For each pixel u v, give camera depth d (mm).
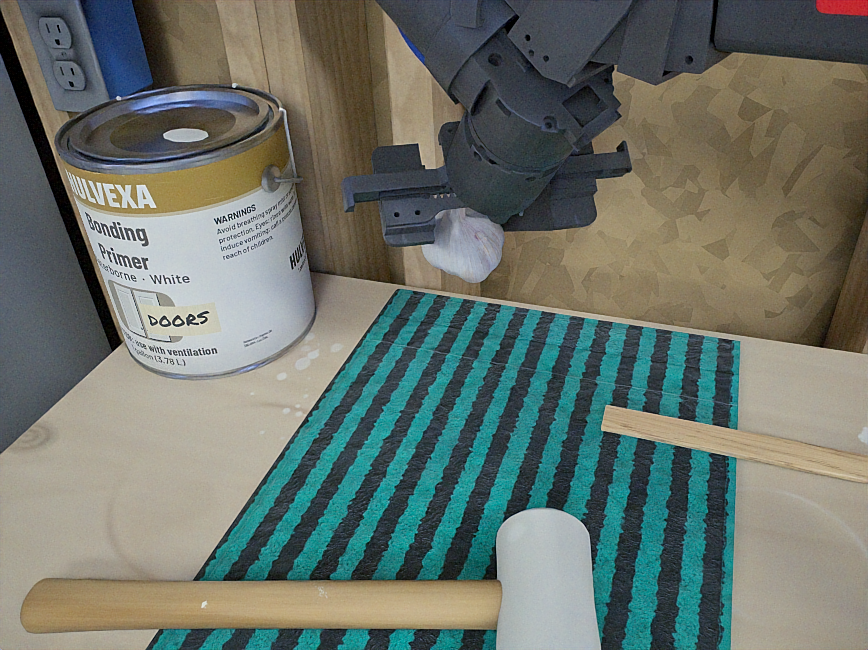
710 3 252
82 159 524
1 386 798
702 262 775
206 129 581
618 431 537
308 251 755
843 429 543
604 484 506
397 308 687
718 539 466
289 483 520
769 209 721
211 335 599
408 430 556
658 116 706
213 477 534
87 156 538
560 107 324
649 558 457
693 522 477
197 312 584
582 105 333
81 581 438
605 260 810
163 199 528
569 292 849
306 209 726
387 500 503
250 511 501
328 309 699
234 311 594
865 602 431
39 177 803
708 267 776
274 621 409
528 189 388
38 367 842
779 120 673
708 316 808
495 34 319
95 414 595
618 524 479
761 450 518
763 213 725
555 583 384
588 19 275
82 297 888
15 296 797
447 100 661
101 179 524
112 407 601
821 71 640
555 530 410
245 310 599
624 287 822
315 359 639
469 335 649
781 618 426
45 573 474
